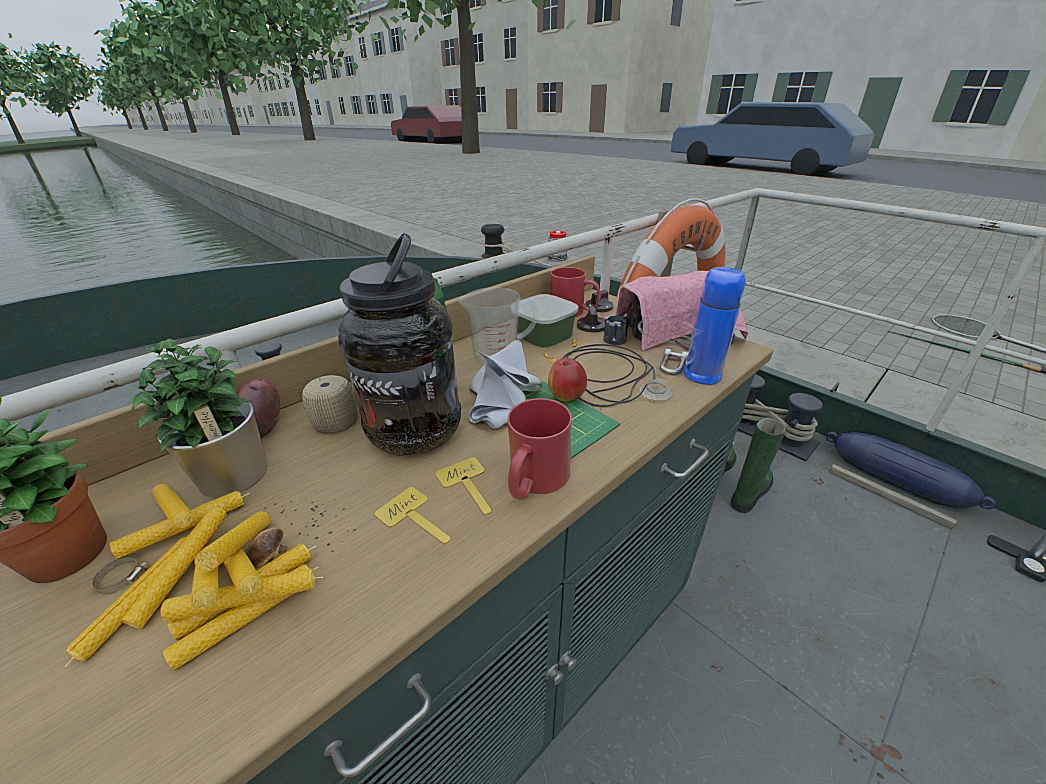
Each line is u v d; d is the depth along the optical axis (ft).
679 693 3.671
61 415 7.185
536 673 2.501
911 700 3.554
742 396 3.081
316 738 1.348
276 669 1.304
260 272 9.486
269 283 9.651
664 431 2.245
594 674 3.417
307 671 1.300
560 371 2.347
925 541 4.885
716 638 4.053
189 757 1.114
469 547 1.673
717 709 3.561
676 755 3.305
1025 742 3.252
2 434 1.312
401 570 1.591
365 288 1.704
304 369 2.448
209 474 1.801
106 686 1.254
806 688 3.670
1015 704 3.479
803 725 3.442
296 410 2.440
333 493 1.913
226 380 1.832
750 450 4.900
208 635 1.330
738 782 3.152
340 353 2.558
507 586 1.807
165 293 9.050
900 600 4.304
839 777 3.148
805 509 5.326
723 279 2.280
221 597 1.362
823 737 3.366
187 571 1.587
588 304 3.576
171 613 1.327
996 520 5.099
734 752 3.309
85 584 1.537
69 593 1.506
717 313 2.367
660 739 3.397
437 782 2.143
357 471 2.027
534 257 3.503
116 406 7.391
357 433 2.262
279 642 1.373
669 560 3.535
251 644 1.367
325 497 1.893
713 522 5.192
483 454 2.116
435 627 1.465
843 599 4.337
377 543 1.691
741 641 4.023
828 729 3.410
